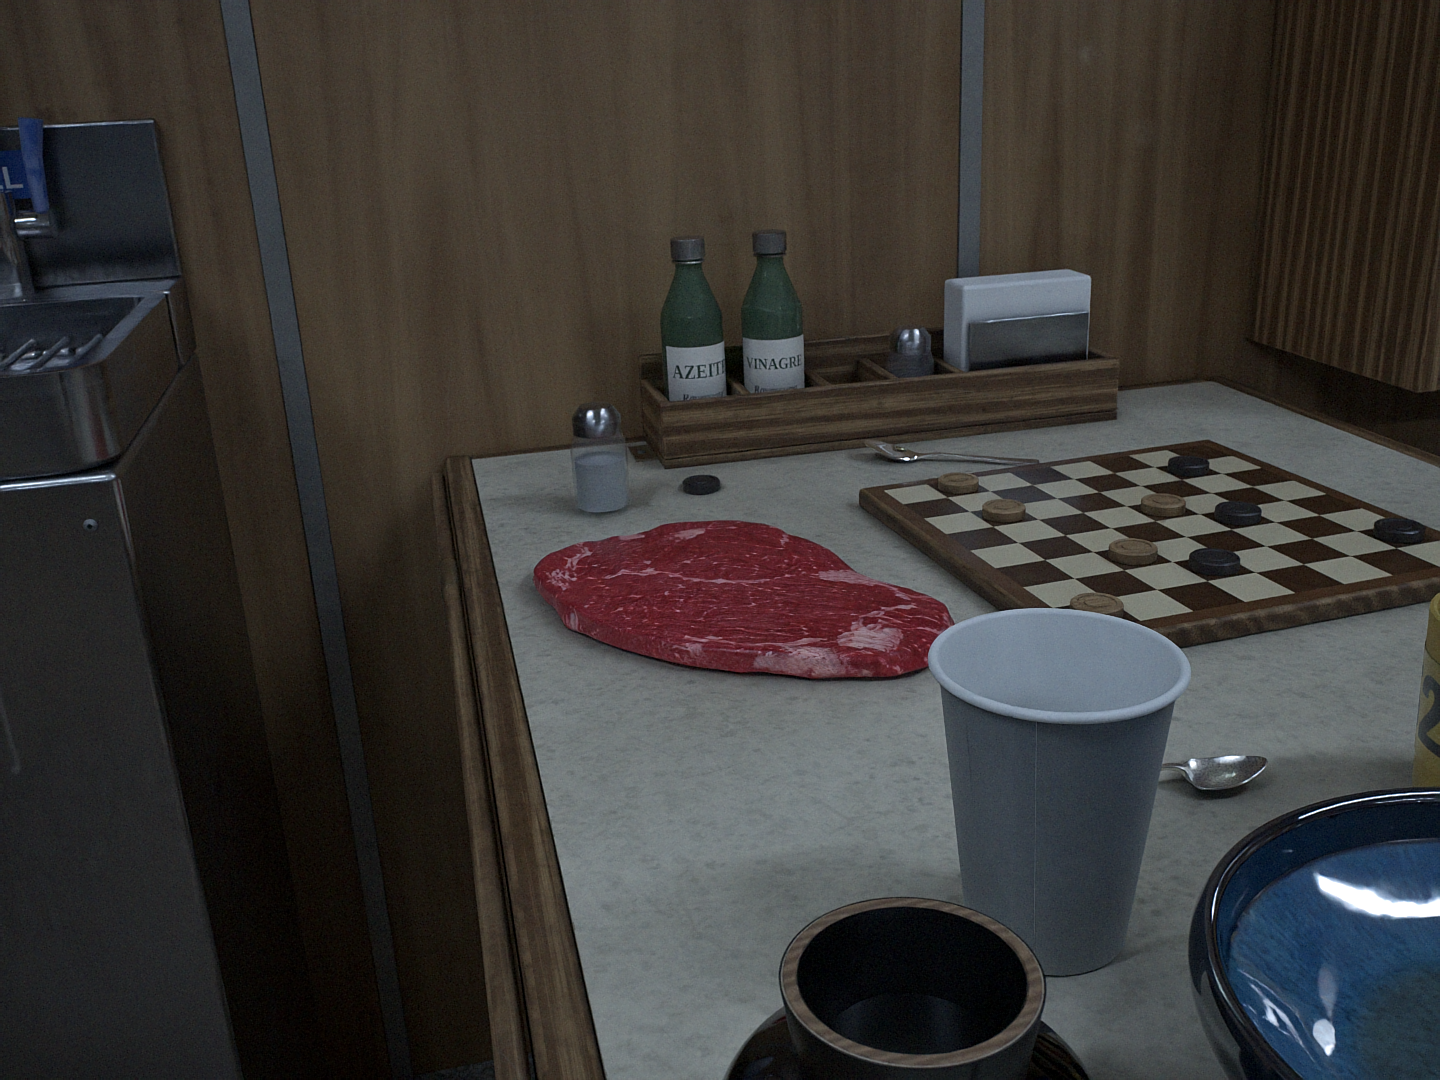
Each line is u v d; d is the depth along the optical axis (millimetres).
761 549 862
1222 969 397
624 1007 481
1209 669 713
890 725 670
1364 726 648
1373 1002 435
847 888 543
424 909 1313
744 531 894
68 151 1016
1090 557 834
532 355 1161
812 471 1076
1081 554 839
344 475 1157
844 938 377
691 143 1134
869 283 1210
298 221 1082
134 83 1024
